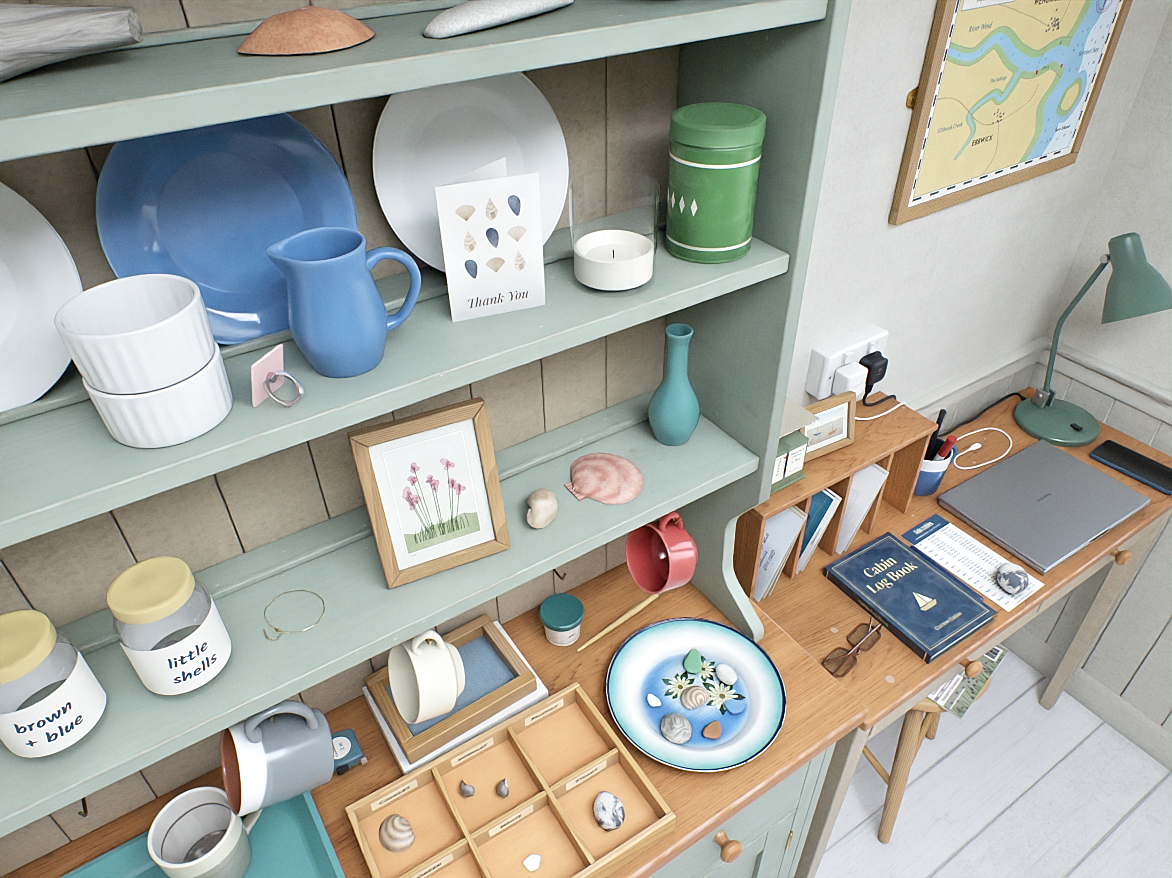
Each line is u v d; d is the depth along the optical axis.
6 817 0.618
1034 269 1.578
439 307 0.718
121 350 0.509
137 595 0.650
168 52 0.520
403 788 0.931
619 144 0.842
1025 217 1.457
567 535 0.852
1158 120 1.439
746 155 0.719
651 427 0.967
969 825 1.762
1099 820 1.765
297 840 0.906
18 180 0.573
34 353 0.594
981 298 1.519
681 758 0.958
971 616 1.246
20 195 0.578
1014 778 1.846
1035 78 1.238
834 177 1.114
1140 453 1.583
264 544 0.850
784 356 0.860
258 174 0.649
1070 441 1.597
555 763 0.971
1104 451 1.575
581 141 0.814
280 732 0.768
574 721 1.016
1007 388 1.775
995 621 1.260
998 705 1.998
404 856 0.887
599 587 1.201
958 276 1.432
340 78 0.480
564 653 1.106
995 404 1.699
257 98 0.461
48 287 0.588
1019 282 1.571
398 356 0.653
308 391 0.614
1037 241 1.527
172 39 0.538
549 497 0.861
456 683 0.831
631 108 0.827
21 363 0.592
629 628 1.138
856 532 1.423
